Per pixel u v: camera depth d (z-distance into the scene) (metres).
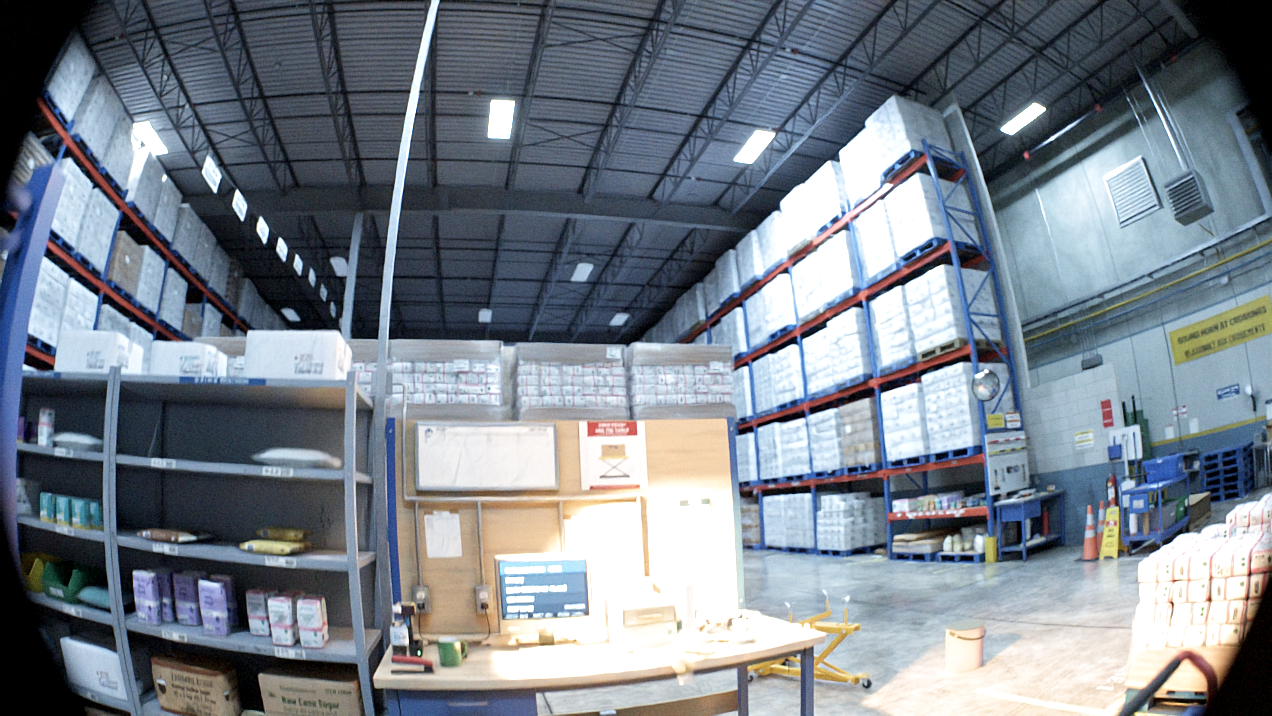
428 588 2.250
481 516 2.423
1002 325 8.470
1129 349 9.376
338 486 2.260
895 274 9.827
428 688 1.580
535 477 2.511
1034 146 11.638
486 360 6.354
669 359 6.947
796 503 12.815
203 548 1.652
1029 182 11.983
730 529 2.724
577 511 2.546
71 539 1.707
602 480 2.606
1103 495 6.503
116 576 1.435
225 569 2.000
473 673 1.690
